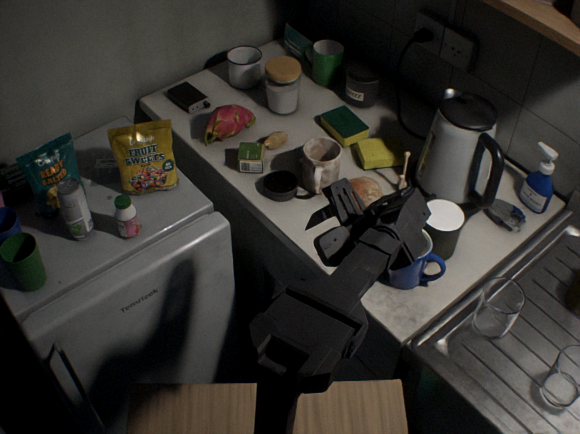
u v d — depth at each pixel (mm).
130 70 1488
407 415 1227
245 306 1745
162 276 1241
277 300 659
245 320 1804
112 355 1288
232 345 1610
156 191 1333
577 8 927
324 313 675
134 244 1235
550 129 1282
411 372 1164
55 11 1247
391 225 793
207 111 1510
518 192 1350
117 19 1369
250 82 1557
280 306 654
